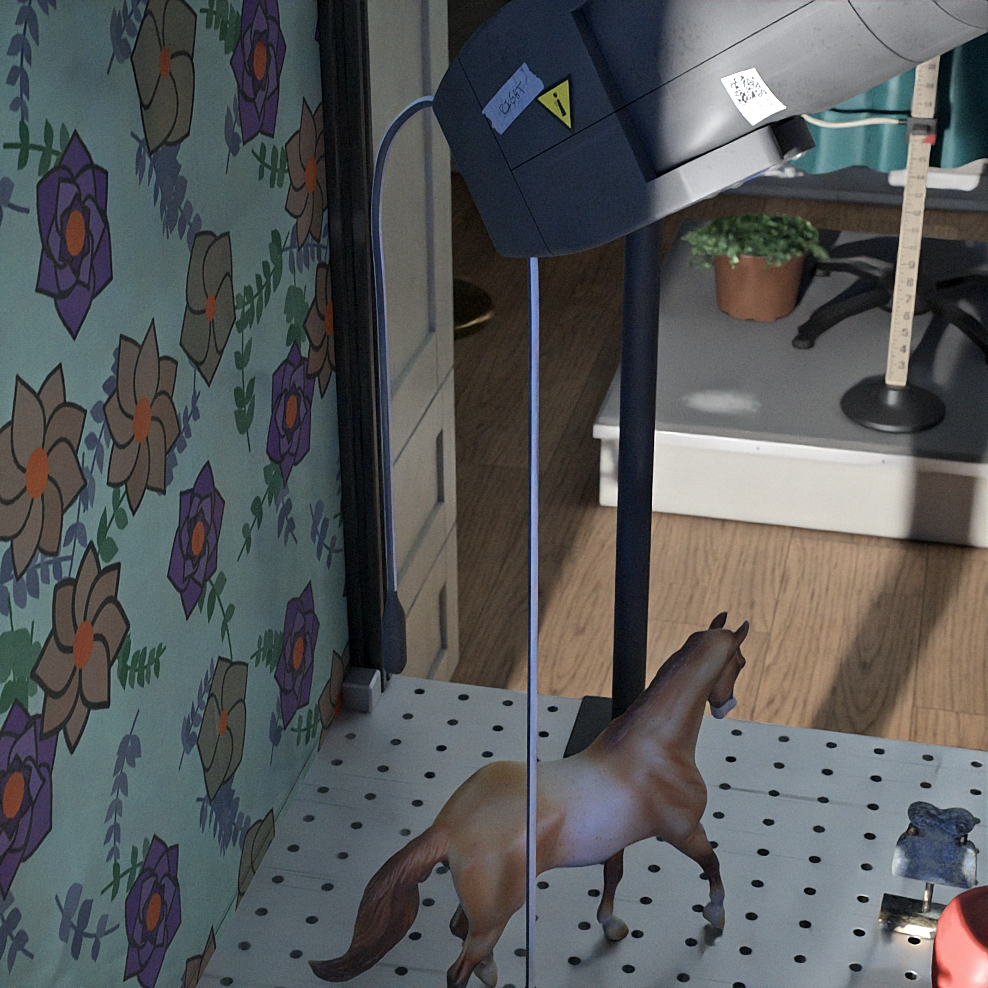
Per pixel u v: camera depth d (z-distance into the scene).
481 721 1.115
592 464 3.038
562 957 0.946
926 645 2.593
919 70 2.612
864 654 2.576
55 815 0.749
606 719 1.095
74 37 0.694
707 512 2.884
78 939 0.784
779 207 3.995
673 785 0.891
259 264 0.910
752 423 2.825
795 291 3.135
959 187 3.962
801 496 2.836
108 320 0.749
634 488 1.003
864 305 3.075
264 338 0.927
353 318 1.032
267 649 0.982
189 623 0.869
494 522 2.883
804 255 3.100
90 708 0.771
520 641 2.607
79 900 0.781
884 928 0.961
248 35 0.864
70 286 0.713
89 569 0.756
